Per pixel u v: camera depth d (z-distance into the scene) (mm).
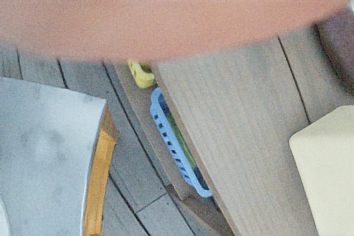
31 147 170
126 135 795
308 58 250
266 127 229
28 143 166
